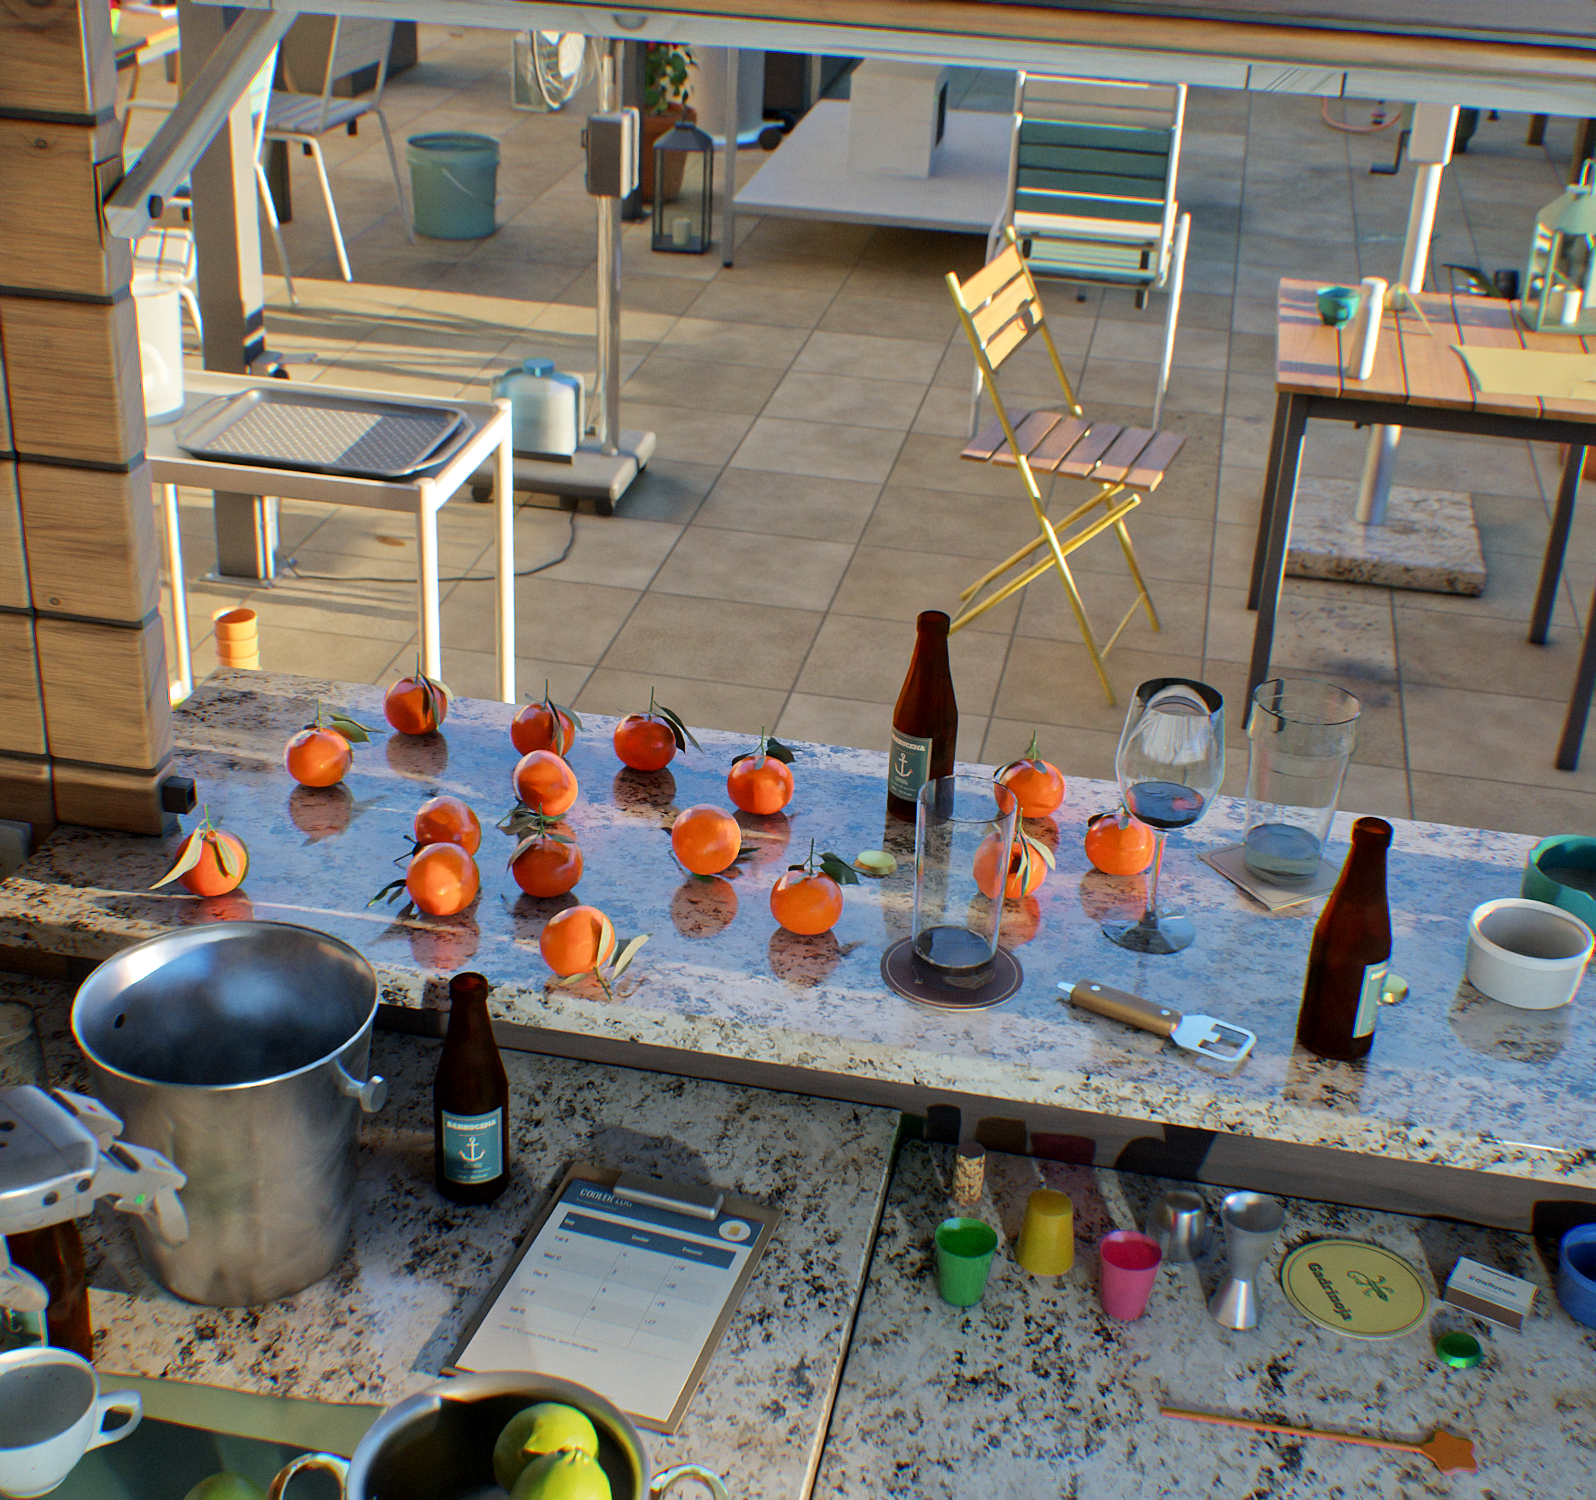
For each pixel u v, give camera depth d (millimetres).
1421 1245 1717
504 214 7752
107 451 1685
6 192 1609
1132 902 1813
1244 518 5523
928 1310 1630
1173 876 1852
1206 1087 1595
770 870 1834
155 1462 1436
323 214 7653
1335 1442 1531
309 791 1917
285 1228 1539
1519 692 4712
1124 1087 1598
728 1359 1541
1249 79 1494
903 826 1907
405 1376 1514
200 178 4553
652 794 1938
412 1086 1799
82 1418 1382
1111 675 4701
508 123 8981
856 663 4701
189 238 5746
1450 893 1847
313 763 1894
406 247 7337
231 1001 1639
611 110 5070
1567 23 1184
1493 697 4685
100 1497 1409
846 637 4812
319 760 1894
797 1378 1528
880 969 1711
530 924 1746
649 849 1855
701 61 8608
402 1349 1537
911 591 5043
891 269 7348
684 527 5320
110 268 1625
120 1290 1576
